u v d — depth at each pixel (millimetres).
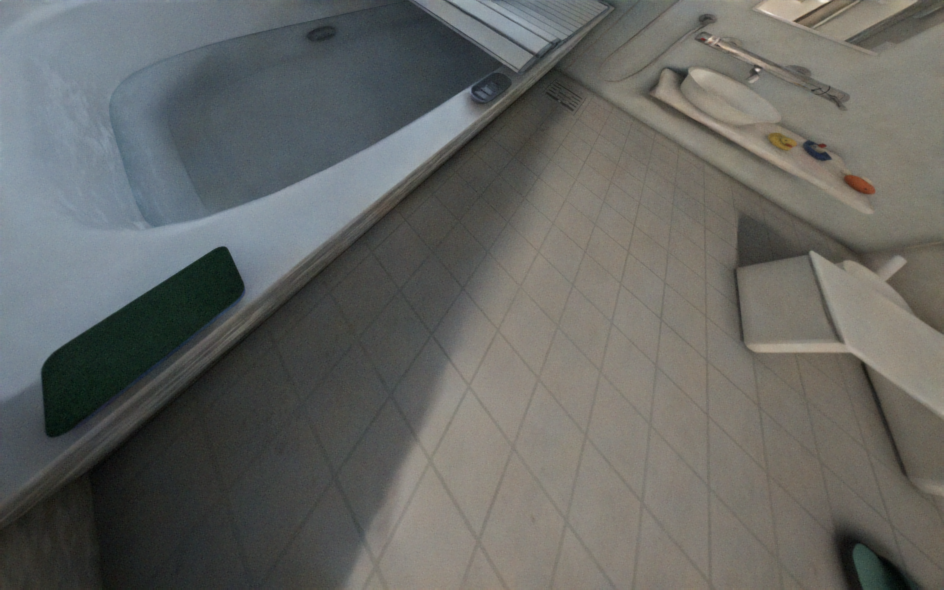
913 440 612
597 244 831
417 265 677
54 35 470
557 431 522
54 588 282
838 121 990
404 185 533
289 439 447
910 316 670
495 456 482
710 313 755
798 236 1049
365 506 418
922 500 569
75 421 174
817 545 491
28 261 238
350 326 565
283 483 416
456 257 712
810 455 581
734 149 1195
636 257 829
